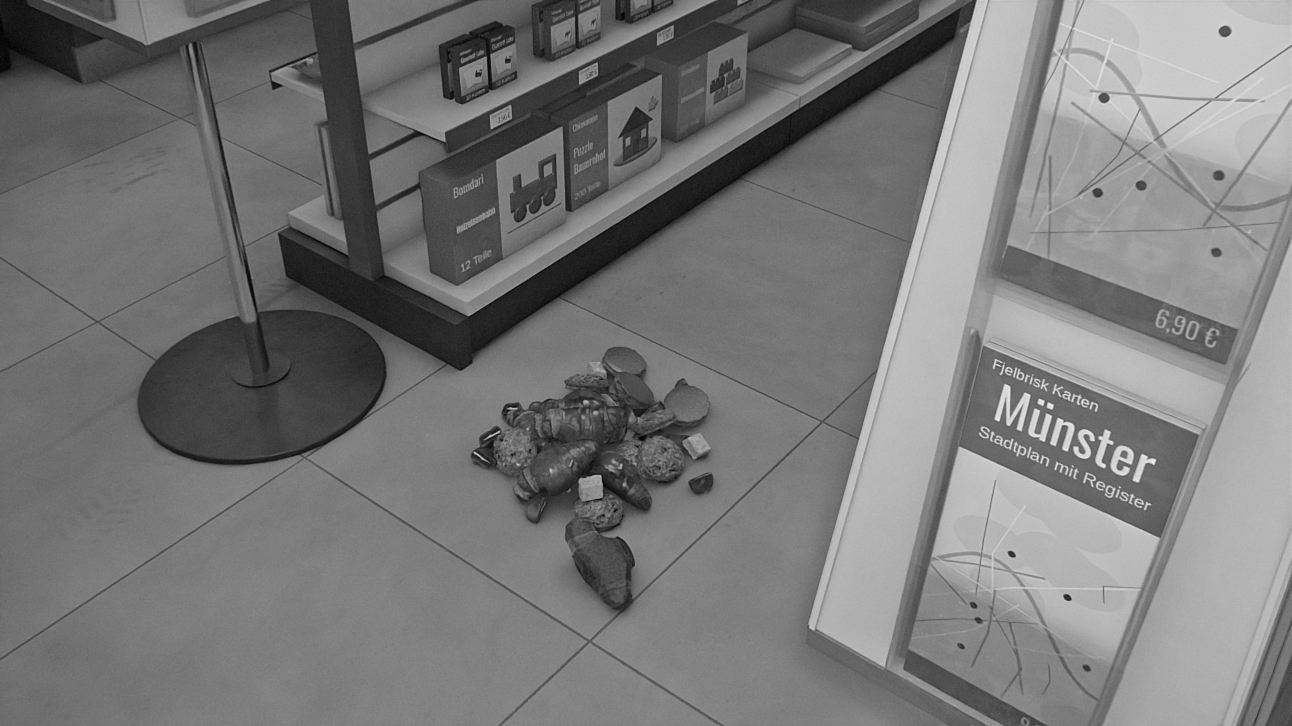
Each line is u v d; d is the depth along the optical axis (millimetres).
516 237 2229
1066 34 546
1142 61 530
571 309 2330
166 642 1683
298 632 1702
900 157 2829
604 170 2389
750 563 1817
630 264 2456
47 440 2014
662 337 2262
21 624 1703
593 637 1703
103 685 1623
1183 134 532
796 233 2557
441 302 2164
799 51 2920
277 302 2338
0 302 2330
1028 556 680
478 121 1986
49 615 1717
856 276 2431
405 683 1636
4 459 1976
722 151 2600
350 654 1673
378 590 1766
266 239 2517
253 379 2095
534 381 2155
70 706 1595
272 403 2059
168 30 1566
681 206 2592
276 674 1644
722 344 2247
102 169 2749
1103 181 564
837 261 2473
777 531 1870
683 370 2184
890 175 2760
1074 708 704
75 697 1607
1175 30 516
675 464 1951
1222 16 502
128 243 2501
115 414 2070
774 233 2556
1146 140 543
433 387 2138
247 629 1705
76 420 2056
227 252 1963
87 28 1625
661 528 1872
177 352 2185
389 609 1738
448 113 1998
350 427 2047
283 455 1984
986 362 645
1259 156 516
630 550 1777
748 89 2804
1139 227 562
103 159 2787
